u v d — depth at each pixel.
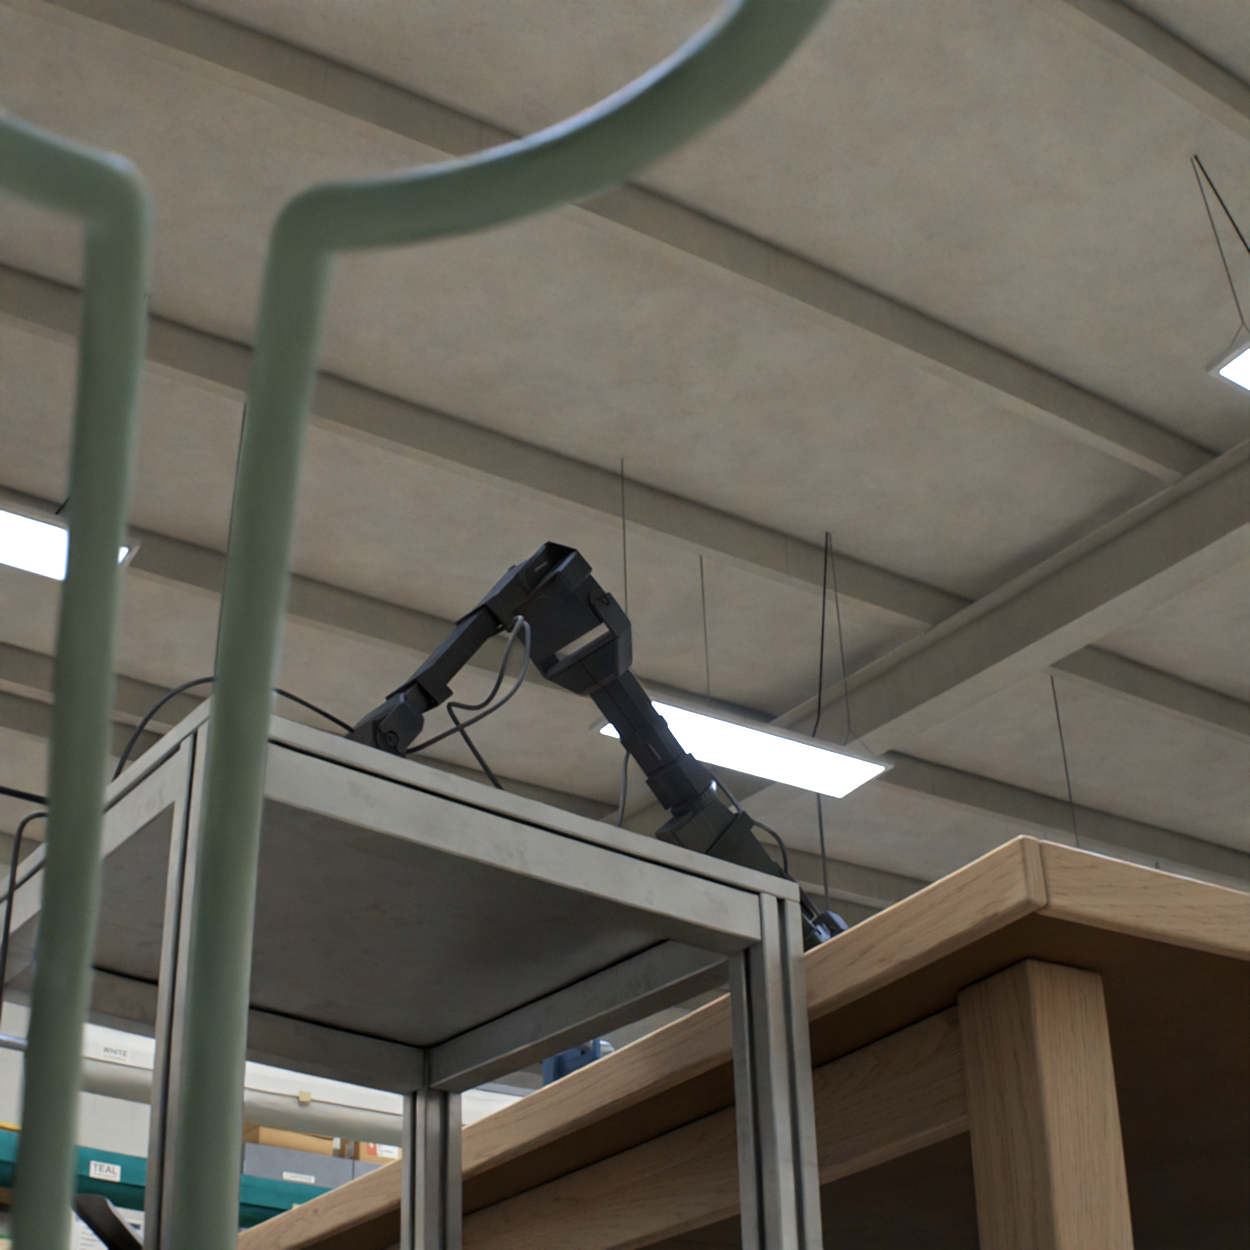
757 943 1.257
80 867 0.285
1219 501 6.597
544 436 6.878
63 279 6.032
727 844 1.629
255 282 5.963
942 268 5.857
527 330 6.172
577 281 5.950
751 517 7.403
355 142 5.376
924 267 5.864
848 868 11.062
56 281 6.052
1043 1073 1.204
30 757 9.443
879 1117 1.367
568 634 1.618
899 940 1.234
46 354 6.352
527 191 0.231
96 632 0.274
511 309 6.069
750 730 6.495
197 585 7.627
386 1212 1.852
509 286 5.964
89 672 0.276
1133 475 6.955
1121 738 9.154
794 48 0.211
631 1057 1.493
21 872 1.244
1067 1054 1.225
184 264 5.879
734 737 6.537
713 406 6.565
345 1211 1.913
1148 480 6.985
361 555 7.629
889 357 6.329
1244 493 6.489
